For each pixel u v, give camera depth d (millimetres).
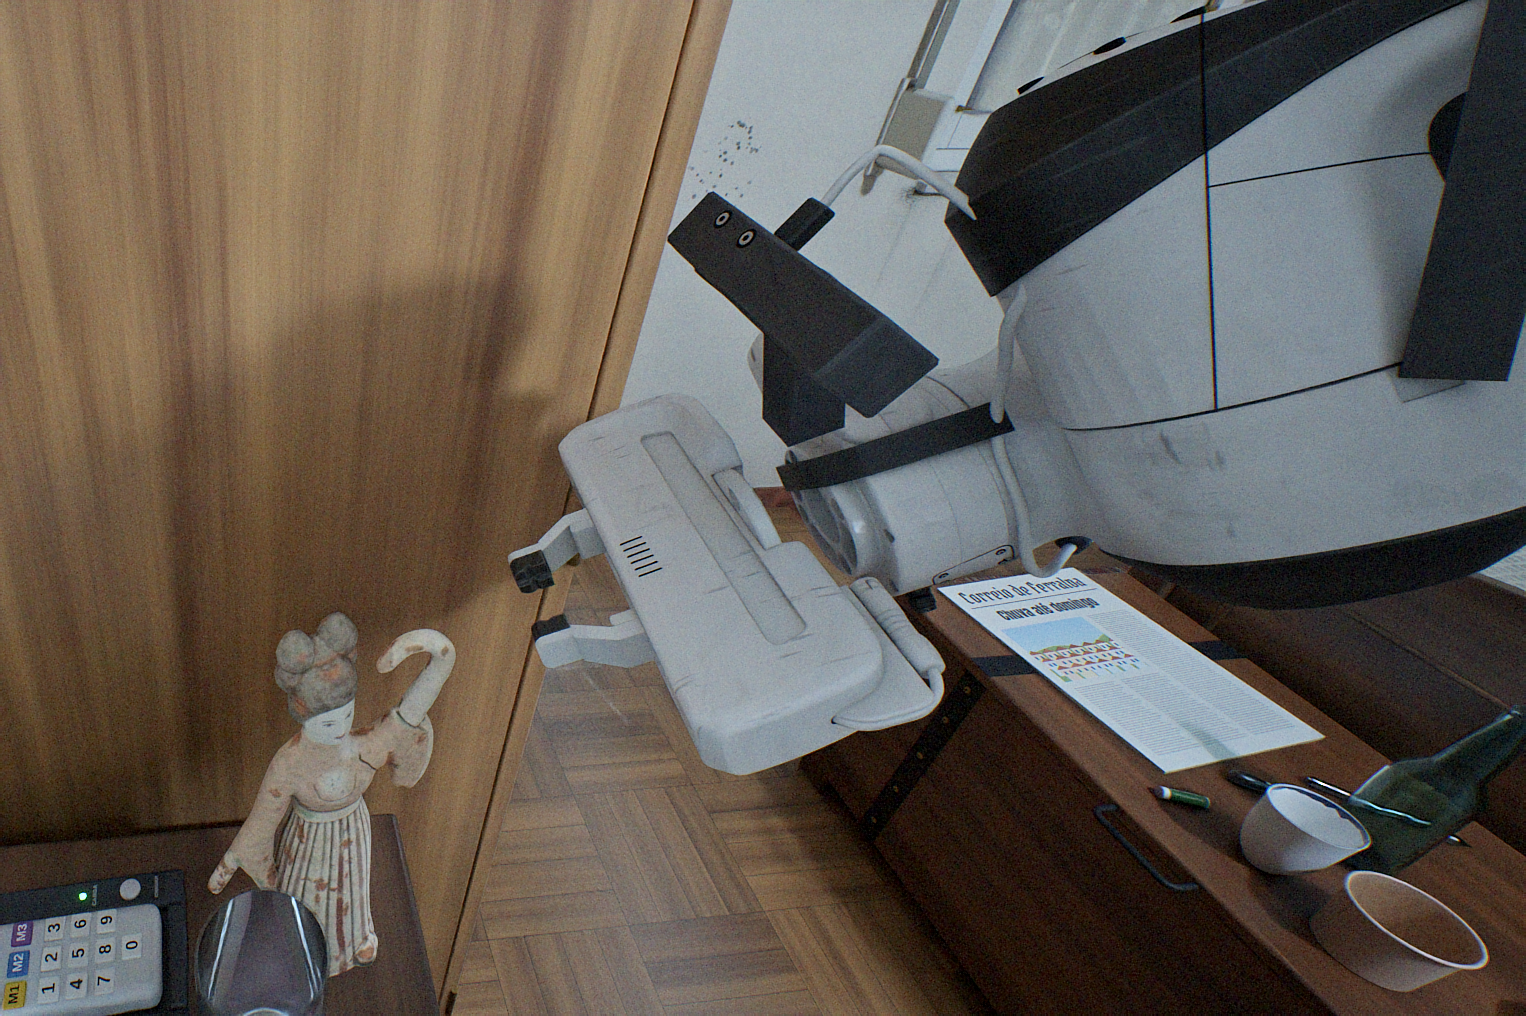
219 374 460
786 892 1390
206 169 396
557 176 417
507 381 483
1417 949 801
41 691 589
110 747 632
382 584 566
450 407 489
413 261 435
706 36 388
